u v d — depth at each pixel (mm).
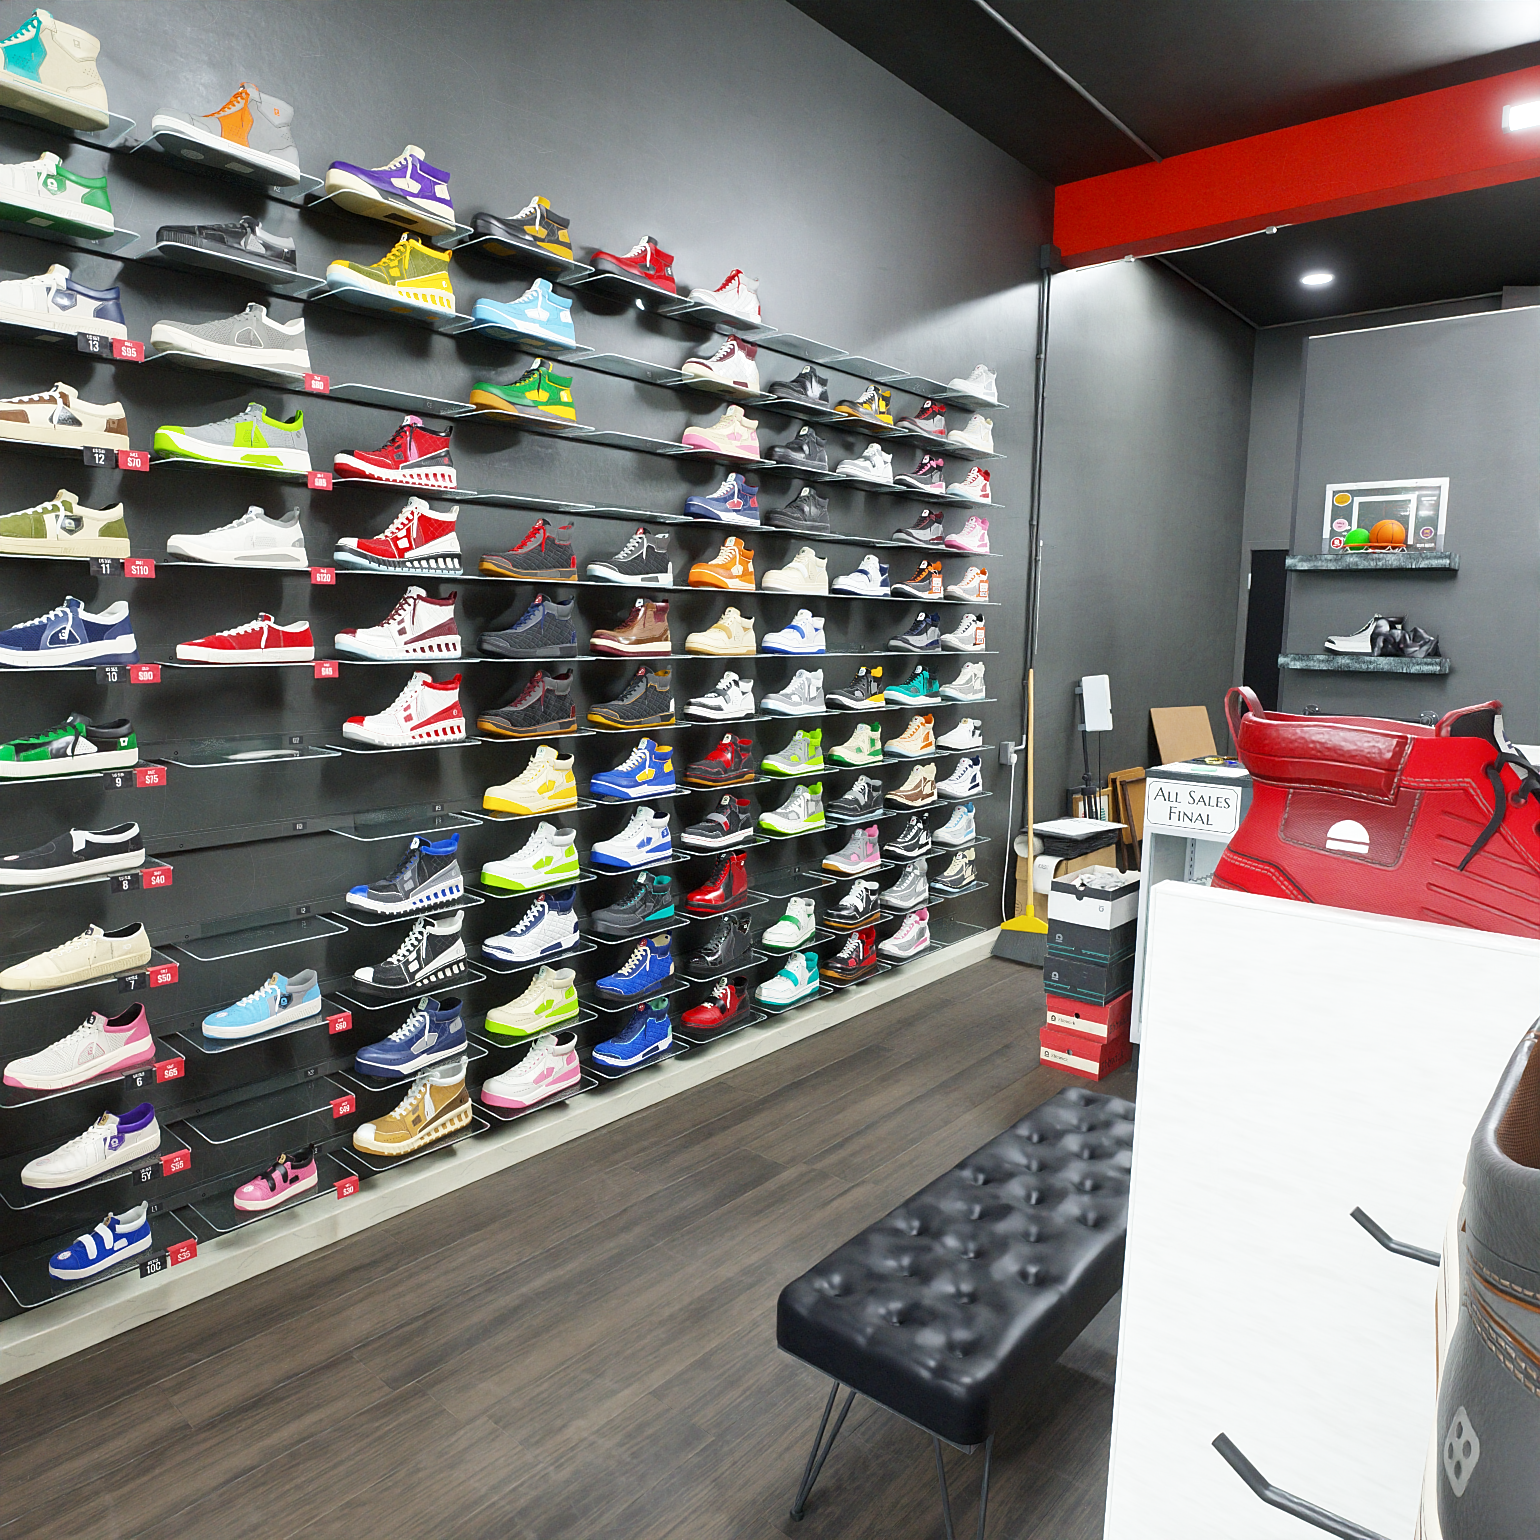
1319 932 488
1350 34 3612
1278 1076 505
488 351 2802
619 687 3259
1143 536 6100
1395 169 4076
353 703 2619
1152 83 3988
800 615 3711
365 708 2644
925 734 4334
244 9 2264
